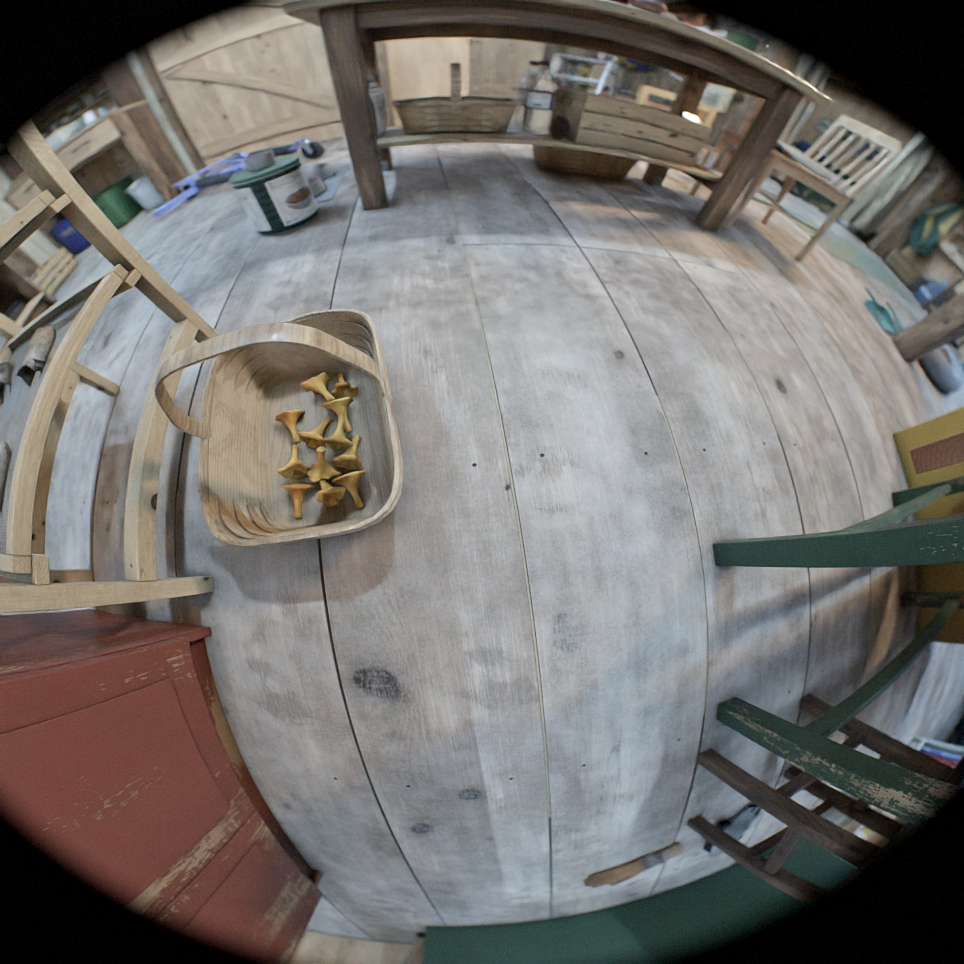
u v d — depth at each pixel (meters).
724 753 0.348
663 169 0.723
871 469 0.501
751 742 0.349
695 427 0.511
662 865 0.236
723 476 0.489
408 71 0.572
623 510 0.472
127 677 0.210
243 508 0.402
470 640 0.423
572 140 0.510
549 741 0.377
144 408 0.345
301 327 0.243
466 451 0.493
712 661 0.406
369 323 0.399
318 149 0.827
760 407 0.528
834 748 0.143
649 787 0.337
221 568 0.440
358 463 0.458
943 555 0.099
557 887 0.234
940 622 0.212
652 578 0.446
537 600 0.438
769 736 0.244
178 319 0.383
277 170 0.445
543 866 0.271
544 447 0.496
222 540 0.323
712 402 0.526
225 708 0.374
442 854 0.290
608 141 0.485
